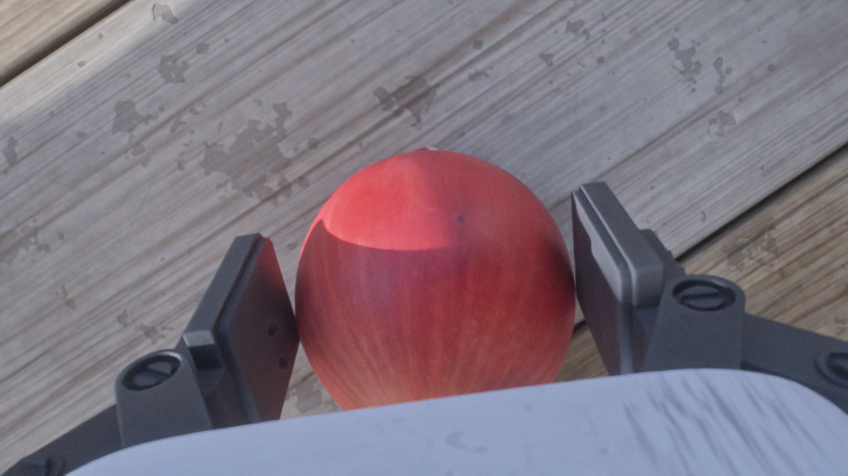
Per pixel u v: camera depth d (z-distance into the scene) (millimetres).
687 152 199
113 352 195
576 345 200
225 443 76
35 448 196
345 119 195
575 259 145
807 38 198
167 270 195
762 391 70
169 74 192
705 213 199
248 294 122
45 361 195
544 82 196
